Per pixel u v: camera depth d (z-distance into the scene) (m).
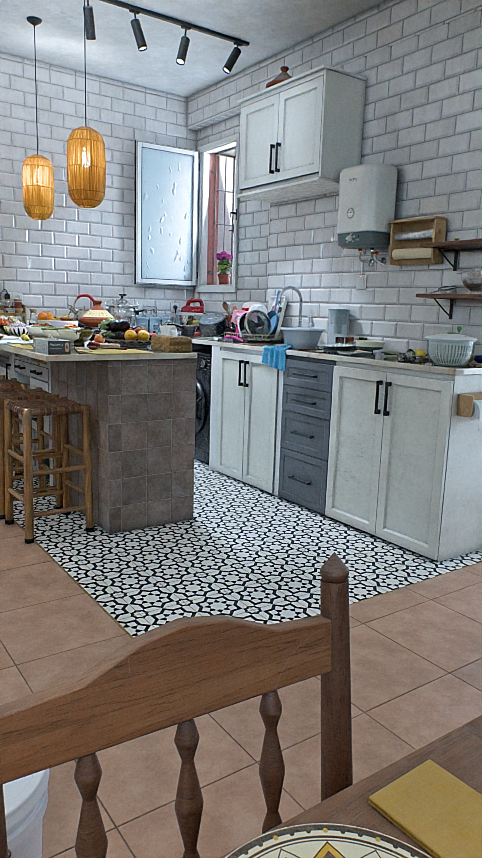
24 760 0.541
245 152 4.438
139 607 2.584
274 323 4.718
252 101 4.324
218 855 1.429
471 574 3.021
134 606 2.591
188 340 3.429
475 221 3.385
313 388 3.772
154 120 5.473
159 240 5.599
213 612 2.562
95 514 3.525
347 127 3.900
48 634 2.352
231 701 0.648
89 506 3.382
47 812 1.533
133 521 3.450
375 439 3.399
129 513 3.428
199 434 4.997
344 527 3.618
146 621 2.472
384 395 3.322
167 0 3.830
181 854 1.428
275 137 4.156
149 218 5.515
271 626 0.680
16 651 2.231
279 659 0.676
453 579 2.957
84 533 3.390
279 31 4.207
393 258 3.748
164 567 2.985
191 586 2.793
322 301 4.400
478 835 0.566
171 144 5.595
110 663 0.579
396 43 3.713
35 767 0.546
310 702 1.997
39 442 3.946
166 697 0.608
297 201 4.538
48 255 5.156
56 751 0.555
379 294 3.971
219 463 4.685
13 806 1.070
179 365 3.449
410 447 3.225
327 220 4.295
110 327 3.689
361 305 4.111
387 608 2.646
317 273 4.428
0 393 3.649
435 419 3.085
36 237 5.079
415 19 3.593
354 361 3.485
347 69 4.041
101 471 3.405
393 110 3.770
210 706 0.635
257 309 4.723
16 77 4.802
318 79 3.792
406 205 3.747
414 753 0.679
